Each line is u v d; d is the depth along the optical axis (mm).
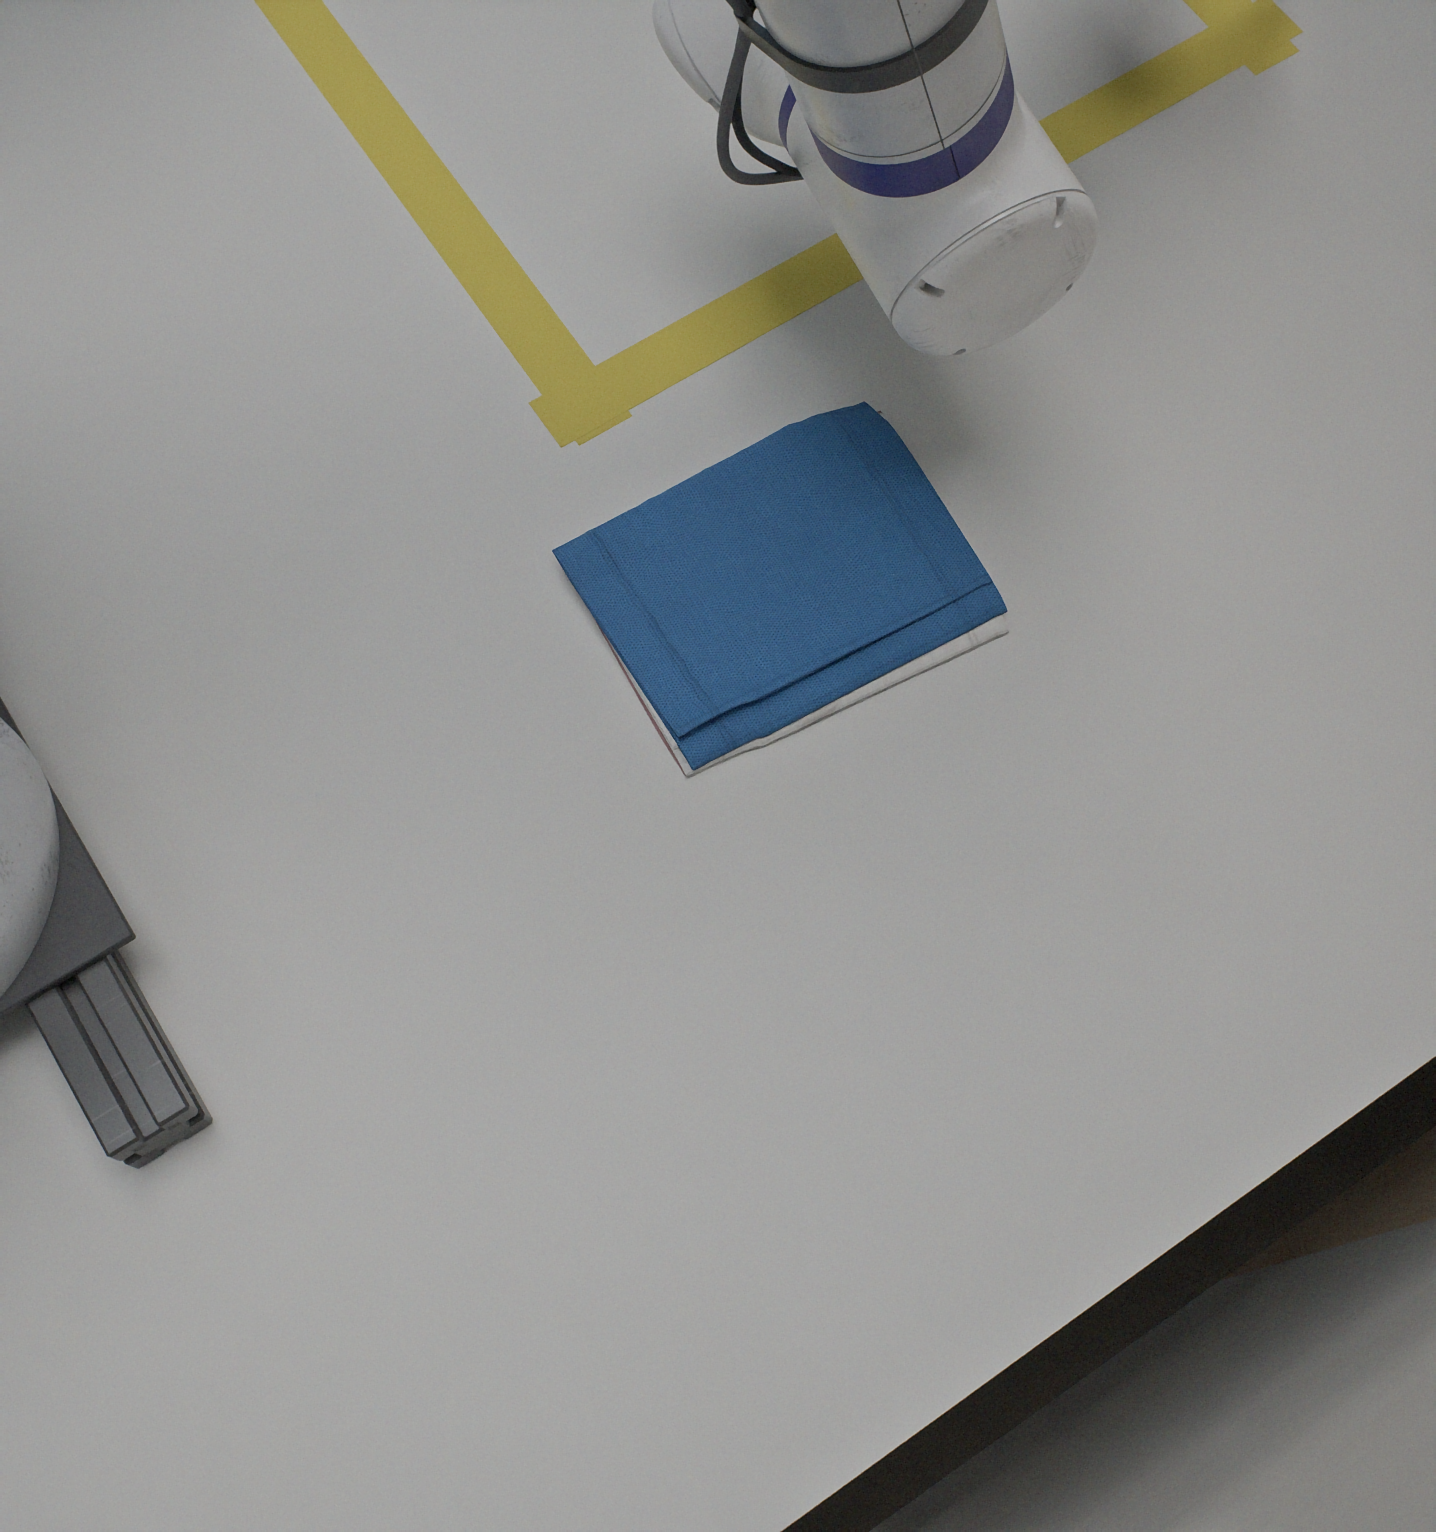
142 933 834
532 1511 745
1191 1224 789
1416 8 1039
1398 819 858
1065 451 931
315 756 866
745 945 833
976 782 864
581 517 915
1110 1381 1347
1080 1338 1514
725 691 864
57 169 992
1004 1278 780
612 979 827
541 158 997
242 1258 781
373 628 891
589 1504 746
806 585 887
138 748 867
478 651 887
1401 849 853
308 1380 763
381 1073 811
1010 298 777
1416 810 860
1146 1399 1128
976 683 882
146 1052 773
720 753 861
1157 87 1017
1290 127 1008
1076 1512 904
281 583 900
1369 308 964
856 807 859
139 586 899
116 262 970
